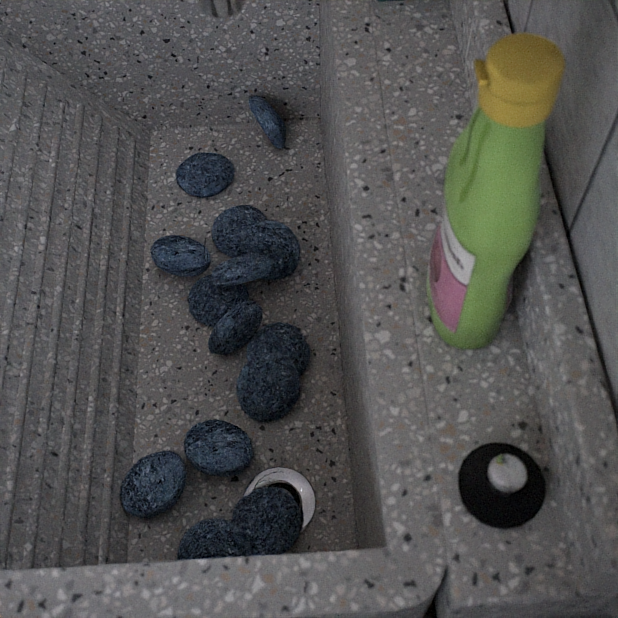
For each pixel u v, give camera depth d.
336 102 0.659
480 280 0.442
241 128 0.982
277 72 0.917
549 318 0.448
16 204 0.784
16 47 0.866
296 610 0.430
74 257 0.814
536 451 0.470
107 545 0.710
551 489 0.458
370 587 0.435
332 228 0.856
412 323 0.516
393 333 0.513
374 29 0.655
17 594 0.440
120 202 0.896
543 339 0.460
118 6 0.833
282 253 0.845
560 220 0.480
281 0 0.836
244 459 0.740
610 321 0.423
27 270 0.764
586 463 0.405
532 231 0.409
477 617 0.458
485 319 0.470
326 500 0.746
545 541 0.444
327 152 0.866
